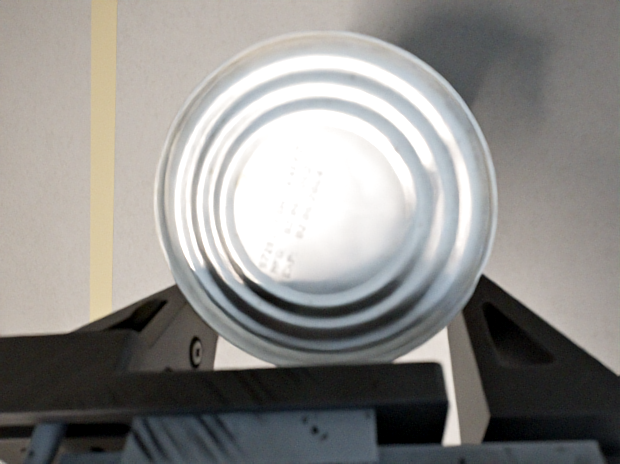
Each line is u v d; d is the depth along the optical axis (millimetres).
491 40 216
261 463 68
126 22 318
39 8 357
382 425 76
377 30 239
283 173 102
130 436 74
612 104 198
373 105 96
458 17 220
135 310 110
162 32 305
